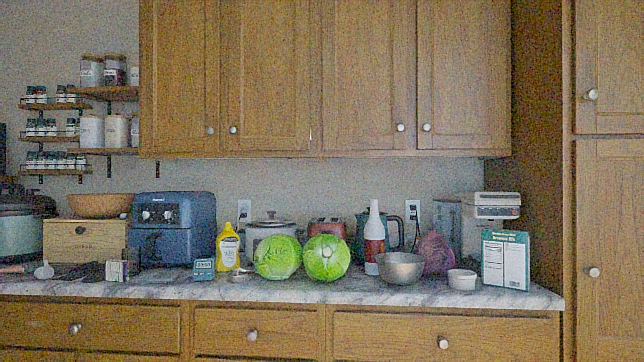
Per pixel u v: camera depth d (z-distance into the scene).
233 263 1.343
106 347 1.146
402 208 1.685
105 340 1.146
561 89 1.049
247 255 1.432
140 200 1.370
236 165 1.759
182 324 1.145
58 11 1.848
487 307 1.039
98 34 1.827
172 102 1.455
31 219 1.506
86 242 1.464
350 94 1.389
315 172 1.723
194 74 1.447
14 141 1.867
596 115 1.017
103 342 1.147
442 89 1.358
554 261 1.086
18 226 1.469
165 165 1.792
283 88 1.413
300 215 1.729
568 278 1.040
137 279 1.224
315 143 1.415
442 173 1.670
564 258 1.041
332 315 1.102
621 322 1.013
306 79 1.399
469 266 1.314
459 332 1.047
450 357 1.049
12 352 1.175
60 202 1.842
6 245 1.443
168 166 1.790
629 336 1.011
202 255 1.456
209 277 1.195
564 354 1.040
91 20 1.831
